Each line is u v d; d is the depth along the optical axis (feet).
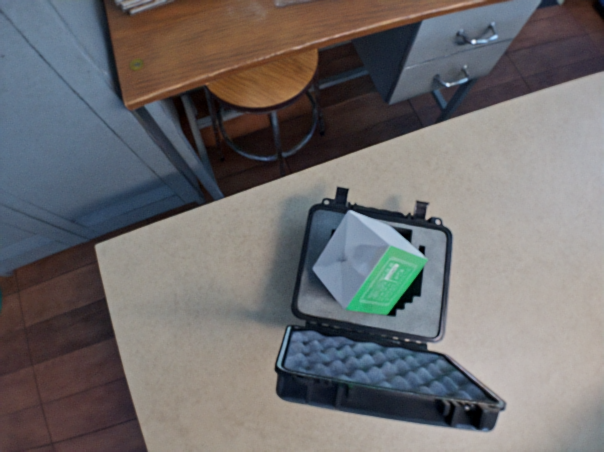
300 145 3.729
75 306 4.042
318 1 2.133
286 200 1.886
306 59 2.946
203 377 1.647
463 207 1.876
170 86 1.960
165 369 1.655
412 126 4.688
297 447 1.563
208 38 2.053
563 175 1.931
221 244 1.821
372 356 1.296
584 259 1.798
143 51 2.032
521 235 1.835
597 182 1.922
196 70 1.989
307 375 0.935
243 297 1.749
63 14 1.539
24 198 2.654
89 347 3.916
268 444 1.567
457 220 1.857
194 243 1.822
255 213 1.866
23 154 2.194
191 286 1.763
